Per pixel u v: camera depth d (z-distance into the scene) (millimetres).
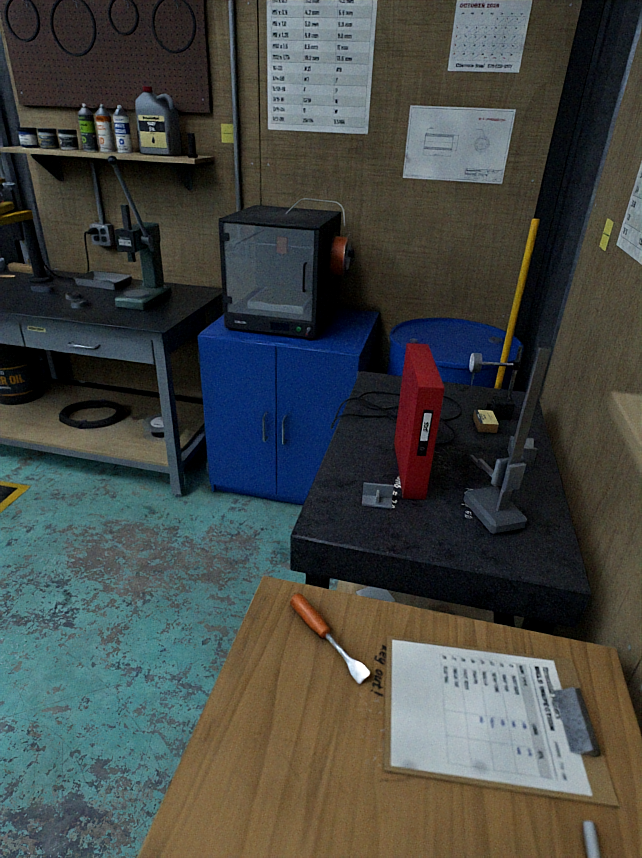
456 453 1454
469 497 1236
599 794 736
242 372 2360
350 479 1329
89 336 2373
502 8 2043
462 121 2248
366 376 1869
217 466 2652
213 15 2270
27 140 2573
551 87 2125
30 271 2922
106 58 2426
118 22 2345
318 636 946
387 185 2433
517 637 961
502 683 876
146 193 2707
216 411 2493
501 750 782
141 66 2409
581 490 1350
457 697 852
